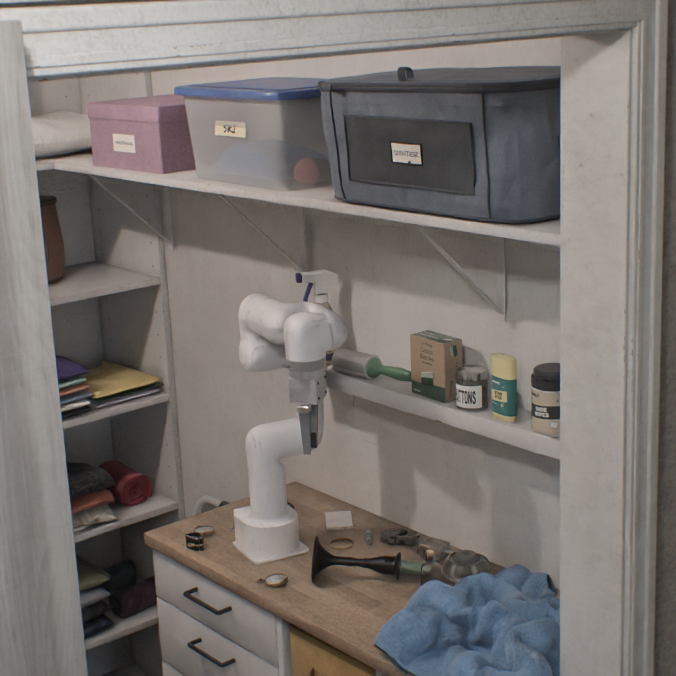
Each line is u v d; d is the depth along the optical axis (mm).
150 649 3961
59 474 1270
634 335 1931
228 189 2662
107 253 3684
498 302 2525
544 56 2345
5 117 1171
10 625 1263
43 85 3554
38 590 1277
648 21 1828
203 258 3342
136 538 3889
